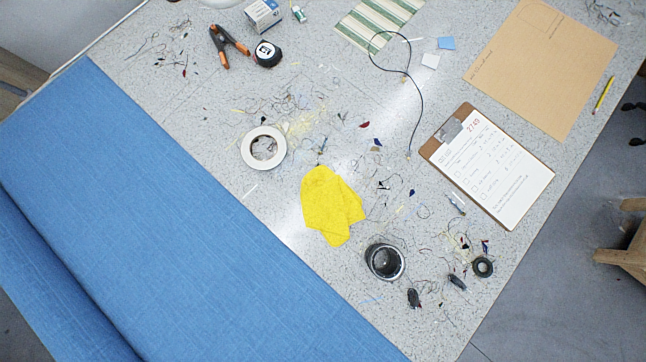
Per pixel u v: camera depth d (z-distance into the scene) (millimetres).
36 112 626
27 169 591
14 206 556
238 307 514
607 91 623
